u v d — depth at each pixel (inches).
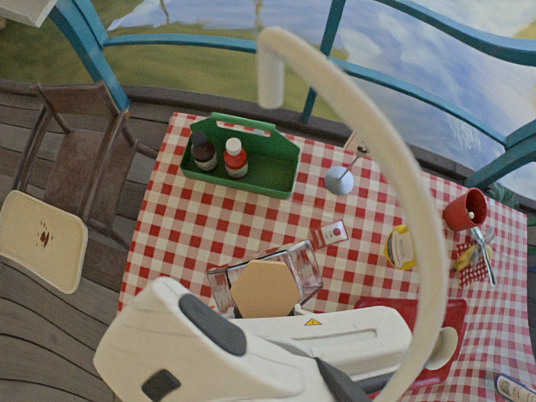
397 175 2.15
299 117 60.37
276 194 26.79
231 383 3.57
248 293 9.58
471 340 25.09
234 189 28.24
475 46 25.64
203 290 26.02
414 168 2.13
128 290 25.63
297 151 26.16
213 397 3.56
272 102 3.41
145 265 26.29
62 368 46.91
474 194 25.47
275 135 24.24
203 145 23.51
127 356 3.86
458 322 25.35
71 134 36.11
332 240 27.14
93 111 29.44
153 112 61.78
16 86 61.71
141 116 61.50
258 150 27.88
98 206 33.93
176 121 29.66
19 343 47.57
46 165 58.25
